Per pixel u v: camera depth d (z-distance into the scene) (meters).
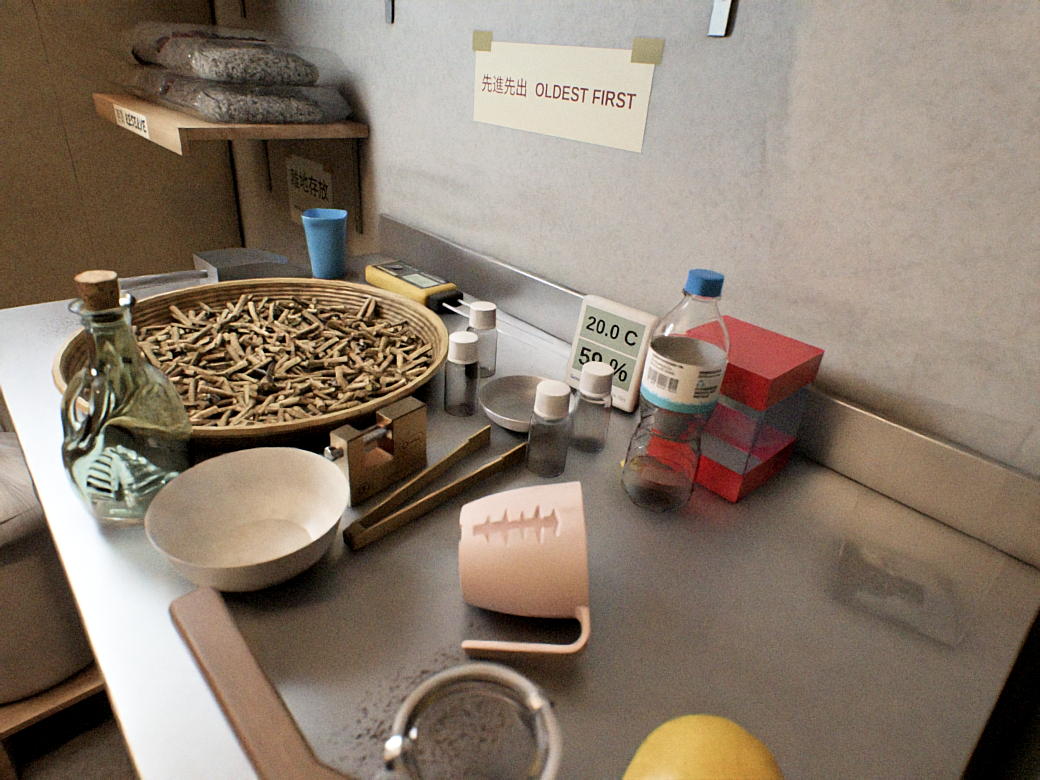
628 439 0.635
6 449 1.026
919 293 0.531
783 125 0.578
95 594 0.414
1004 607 0.464
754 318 0.650
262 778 0.261
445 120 0.937
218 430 0.527
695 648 0.411
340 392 0.650
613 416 0.674
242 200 1.636
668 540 0.503
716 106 0.621
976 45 0.462
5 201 1.331
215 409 0.594
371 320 0.832
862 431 0.580
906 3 0.486
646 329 0.644
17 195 1.341
